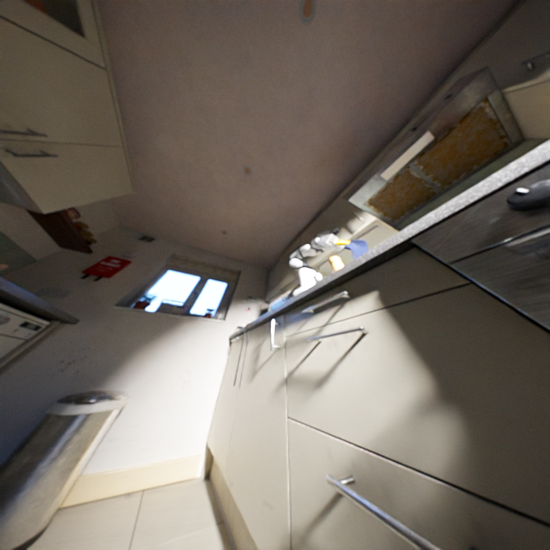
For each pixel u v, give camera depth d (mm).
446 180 783
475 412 185
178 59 802
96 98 771
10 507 455
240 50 777
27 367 789
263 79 853
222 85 873
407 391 244
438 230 274
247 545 432
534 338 173
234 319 1516
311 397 393
